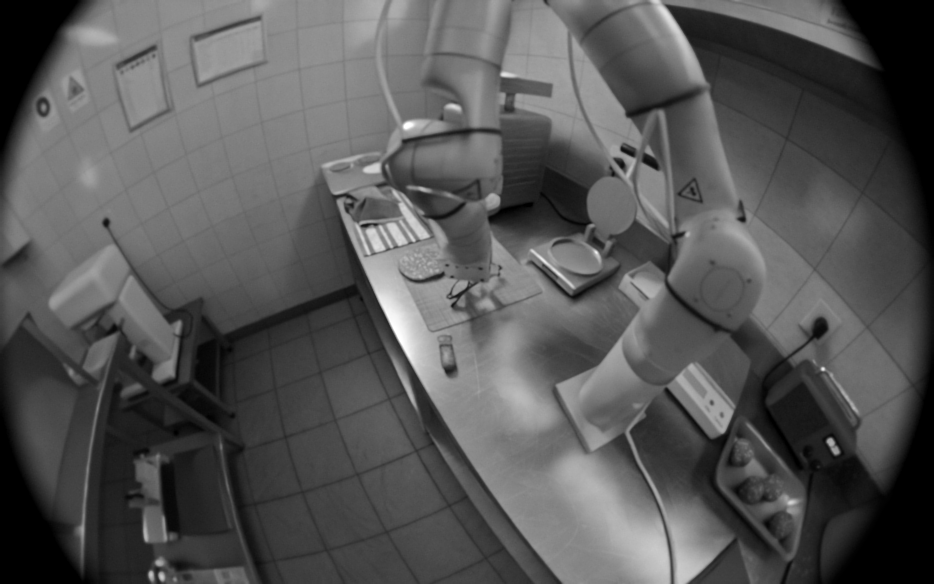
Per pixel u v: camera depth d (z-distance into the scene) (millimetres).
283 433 1062
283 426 1089
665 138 143
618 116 578
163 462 552
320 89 880
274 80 733
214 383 1040
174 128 564
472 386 416
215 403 914
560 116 753
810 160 175
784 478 174
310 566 609
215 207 915
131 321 529
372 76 957
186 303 1048
